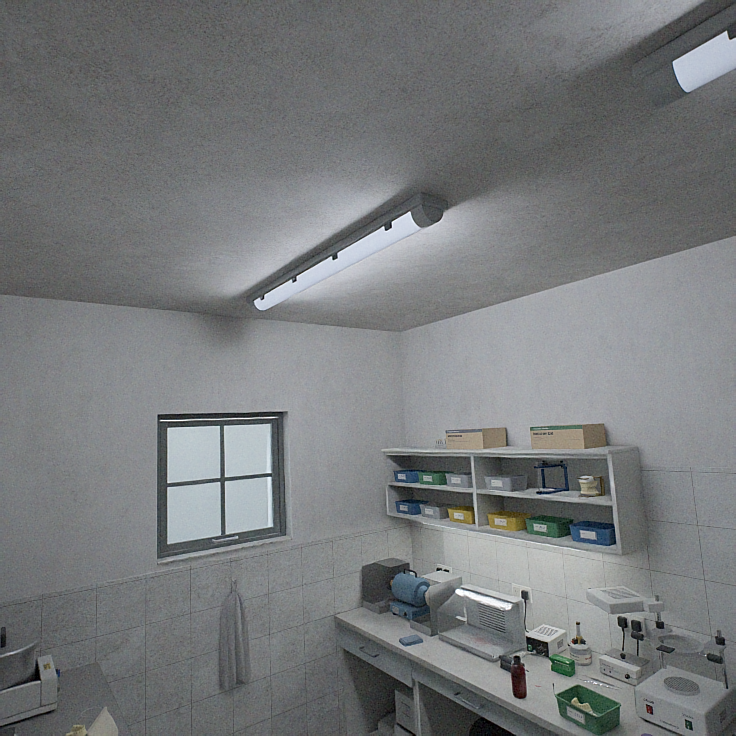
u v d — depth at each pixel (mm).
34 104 948
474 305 2742
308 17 781
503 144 1168
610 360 2217
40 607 2048
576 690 1818
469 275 2185
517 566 2562
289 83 928
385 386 3270
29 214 1398
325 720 2712
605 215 1607
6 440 2062
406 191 1377
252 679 2513
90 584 2165
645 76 910
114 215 1433
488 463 2598
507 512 2530
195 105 976
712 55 831
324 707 2719
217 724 2388
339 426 3022
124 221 1475
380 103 998
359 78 924
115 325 2364
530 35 840
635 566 2090
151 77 894
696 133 1159
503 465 2640
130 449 2332
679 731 1593
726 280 1869
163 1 739
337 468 2976
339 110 1014
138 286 2104
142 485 2342
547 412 2463
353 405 3102
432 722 2334
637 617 2067
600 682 1956
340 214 1503
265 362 2792
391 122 1062
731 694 1661
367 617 2764
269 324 2838
